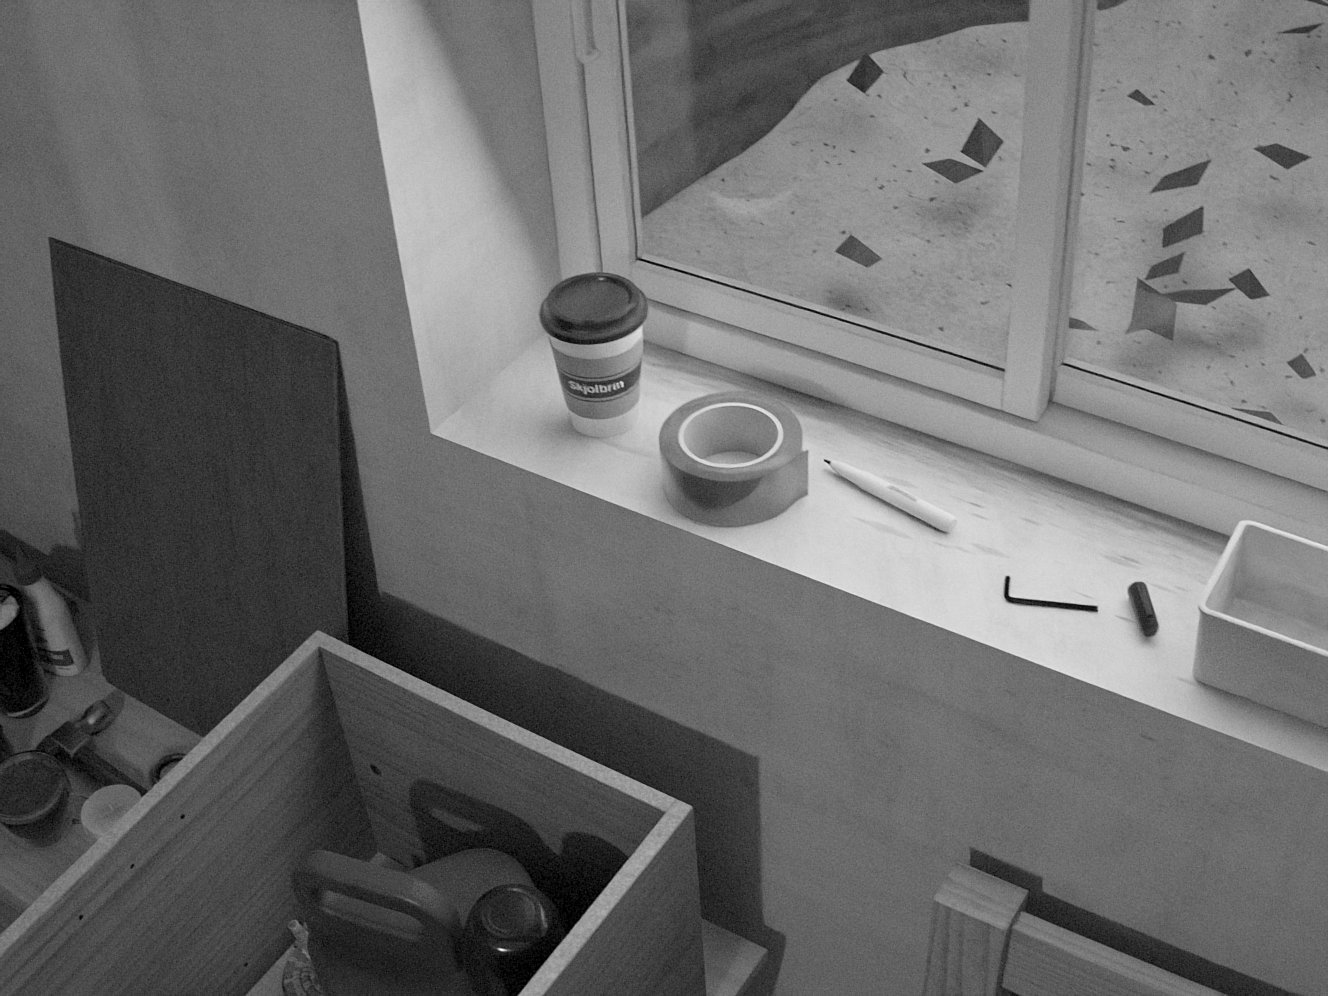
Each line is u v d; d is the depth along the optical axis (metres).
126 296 1.563
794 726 1.390
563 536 1.414
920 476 1.354
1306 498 1.246
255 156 1.347
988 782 1.294
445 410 1.441
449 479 1.458
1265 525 1.174
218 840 1.424
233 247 1.439
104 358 1.622
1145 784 1.197
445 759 1.460
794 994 1.657
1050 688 1.195
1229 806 1.161
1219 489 1.261
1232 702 1.144
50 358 1.754
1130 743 1.181
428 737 1.453
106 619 1.809
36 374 1.795
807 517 1.323
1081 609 1.225
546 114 1.421
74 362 1.654
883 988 1.558
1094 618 1.218
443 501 1.483
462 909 1.358
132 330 1.578
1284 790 1.121
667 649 1.426
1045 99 1.155
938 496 1.334
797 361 1.429
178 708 1.795
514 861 1.398
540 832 1.442
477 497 1.450
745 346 1.453
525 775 1.397
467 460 1.427
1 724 1.818
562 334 1.336
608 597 1.429
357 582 1.651
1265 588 1.198
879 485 1.328
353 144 1.270
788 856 1.511
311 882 1.294
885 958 1.525
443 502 1.484
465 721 1.399
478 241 1.403
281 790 1.485
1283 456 1.252
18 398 1.856
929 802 1.350
